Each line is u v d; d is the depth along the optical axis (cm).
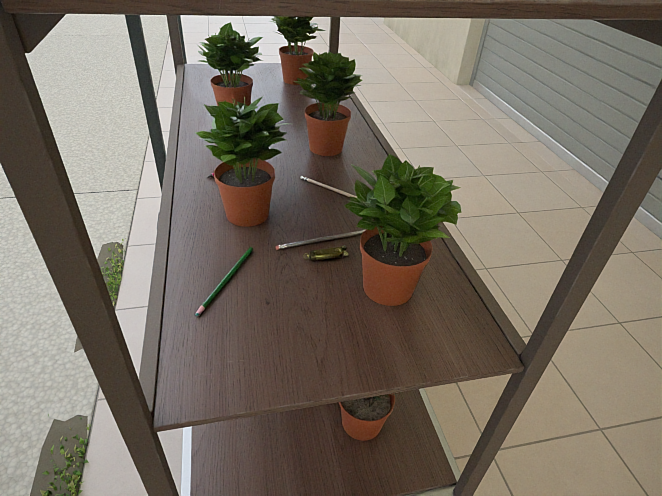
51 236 35.1
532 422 126.2
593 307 163.0
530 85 273.5
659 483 115.1
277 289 73.4
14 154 30.7
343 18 479.4
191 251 79.4
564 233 197.6
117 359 45.0
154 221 187.5
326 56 102.0
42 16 31.8
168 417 55.3
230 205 82.9
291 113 127.9
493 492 110.9
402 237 59.5
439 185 62.9
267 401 57.7
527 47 273.0
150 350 62.2
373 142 116.7
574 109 240.9
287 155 108.6
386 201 61.9
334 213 90.9
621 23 43.9
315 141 107.6
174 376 59.7
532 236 194.5
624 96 210.2
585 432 124.9
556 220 205.2
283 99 135.6
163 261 76.4
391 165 66.5
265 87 142.3
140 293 155.6
